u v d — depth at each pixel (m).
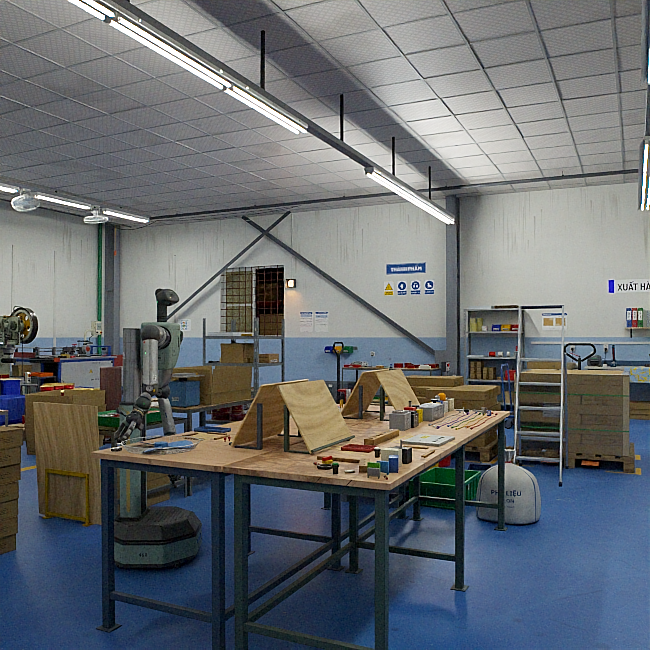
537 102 7.121
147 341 3.210
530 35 5.512
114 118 7.638
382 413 3.974
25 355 12.178
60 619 2.958
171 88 6.719
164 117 7.621
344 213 13.056
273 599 2.804
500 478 4.388
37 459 4.694
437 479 5.561
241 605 2.559
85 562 3.730
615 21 5.224
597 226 11.015
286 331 13.585
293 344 13.509
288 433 2.899
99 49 5.755
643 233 10.702
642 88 6.665
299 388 3.041
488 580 3.463
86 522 4.466
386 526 2.320
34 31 5.399
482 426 3.704
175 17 5.200
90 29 5.381
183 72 6.298
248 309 14.116
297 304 13.483
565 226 11.240
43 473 4.674
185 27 5.376
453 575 3.542
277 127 8.014
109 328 15.487
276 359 6.674
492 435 7.201
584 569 3.606
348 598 3.234
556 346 11.277
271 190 11.504
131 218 13.201
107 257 15.530
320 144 8.747
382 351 12.664
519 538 4.188
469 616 3.011
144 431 3.859
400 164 9.740
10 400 8.655
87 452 4.474
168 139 8.463
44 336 13.843
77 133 8.185
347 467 2.551
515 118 7.662
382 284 12.685
